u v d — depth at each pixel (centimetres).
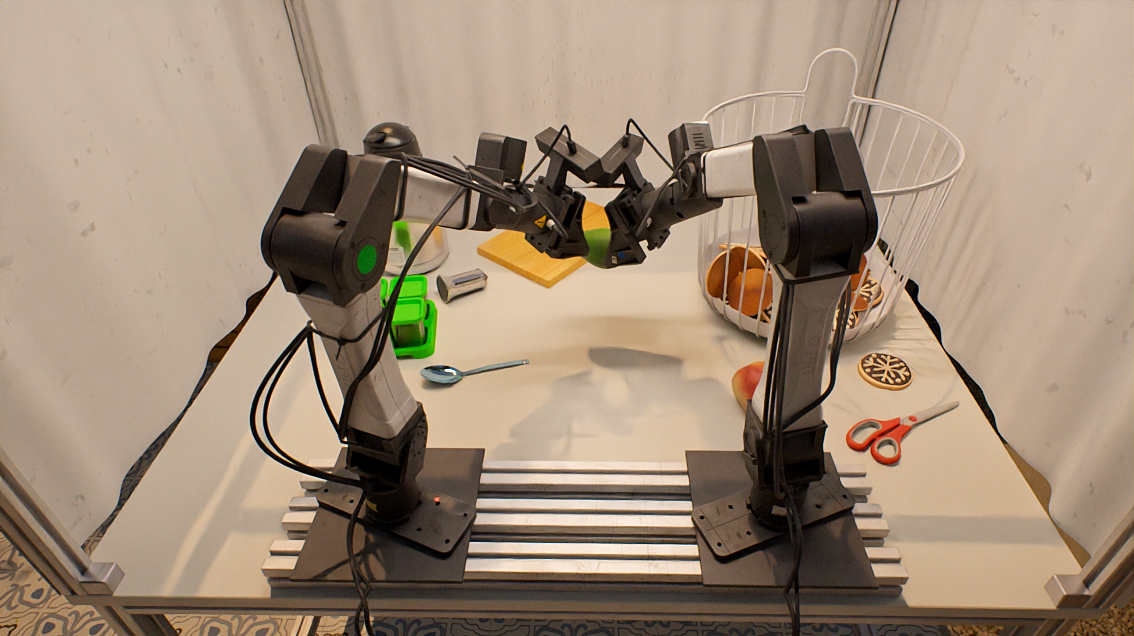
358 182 58.5
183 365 104.1
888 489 91.0
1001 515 87.7
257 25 127.9
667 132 154.3
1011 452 202.2
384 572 76.4
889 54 139.0
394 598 78.8
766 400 68.8
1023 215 94.9
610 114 153.4
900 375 107.7
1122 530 71.8
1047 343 88.9
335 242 56.8
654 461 94.9
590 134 155.0
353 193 58.2
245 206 122.4
